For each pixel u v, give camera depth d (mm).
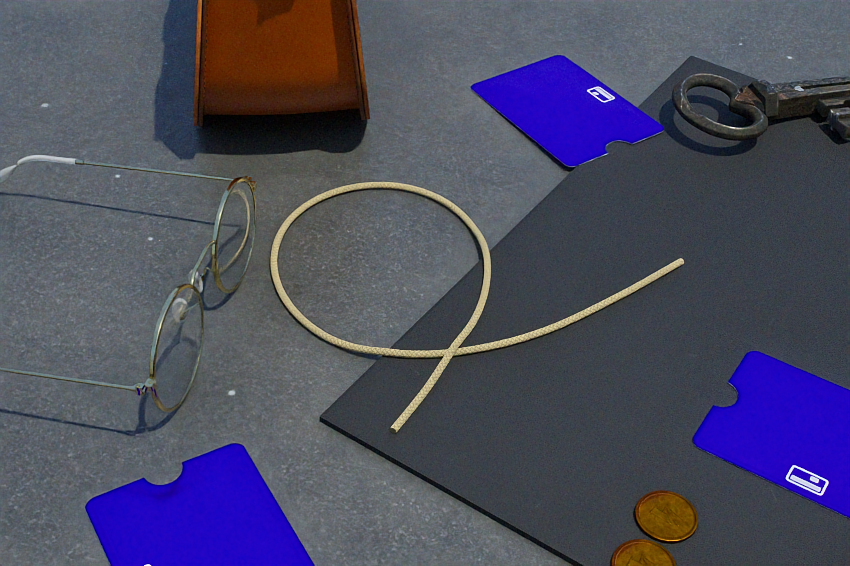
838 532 448
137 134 625
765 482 464
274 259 551
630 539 444
